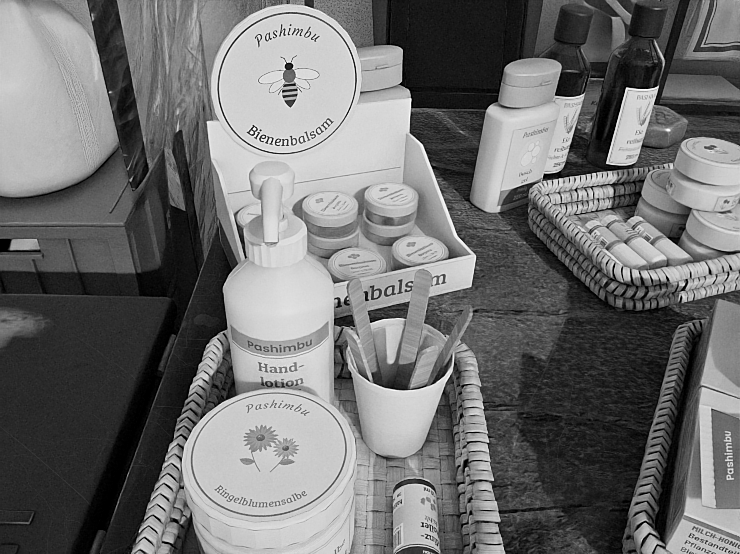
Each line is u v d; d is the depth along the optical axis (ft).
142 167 1.983
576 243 1.631
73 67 3.411
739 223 1.648
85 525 1.420
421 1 7.173
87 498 1.464
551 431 1.274
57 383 1.749
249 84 1.563
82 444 1.583
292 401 0.999
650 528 0.949
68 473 1.513
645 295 1.536
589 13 1.879
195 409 1.112
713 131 2.564
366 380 1.053
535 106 1.820
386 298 1.563
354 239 1.720
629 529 1.004
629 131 2.139
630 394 1.363
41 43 3.197
